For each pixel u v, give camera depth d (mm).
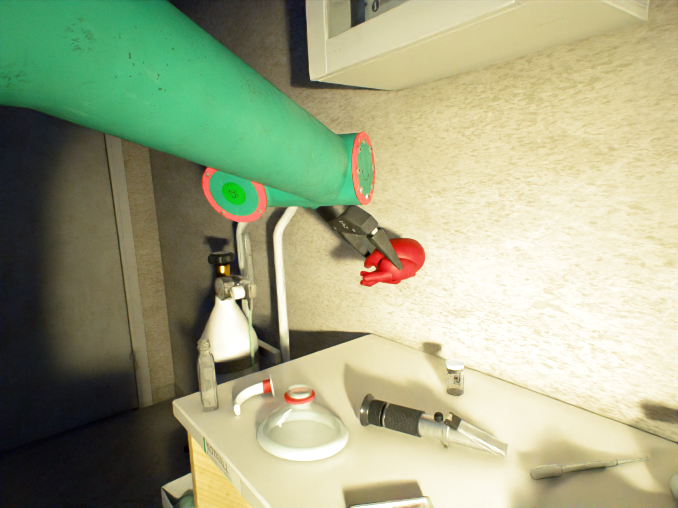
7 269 1906
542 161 660
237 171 321
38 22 156
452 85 765
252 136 289
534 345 710
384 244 623
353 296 1062
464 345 819
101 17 174
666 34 529
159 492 1655
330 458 565
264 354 1105
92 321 2123
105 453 1920
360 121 959
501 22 512
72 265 2049
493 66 701
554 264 666
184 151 264
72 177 2017
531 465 536
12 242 1908
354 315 1068
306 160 367
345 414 669
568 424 619
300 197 491
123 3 183
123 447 1956
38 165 1937
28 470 1839
